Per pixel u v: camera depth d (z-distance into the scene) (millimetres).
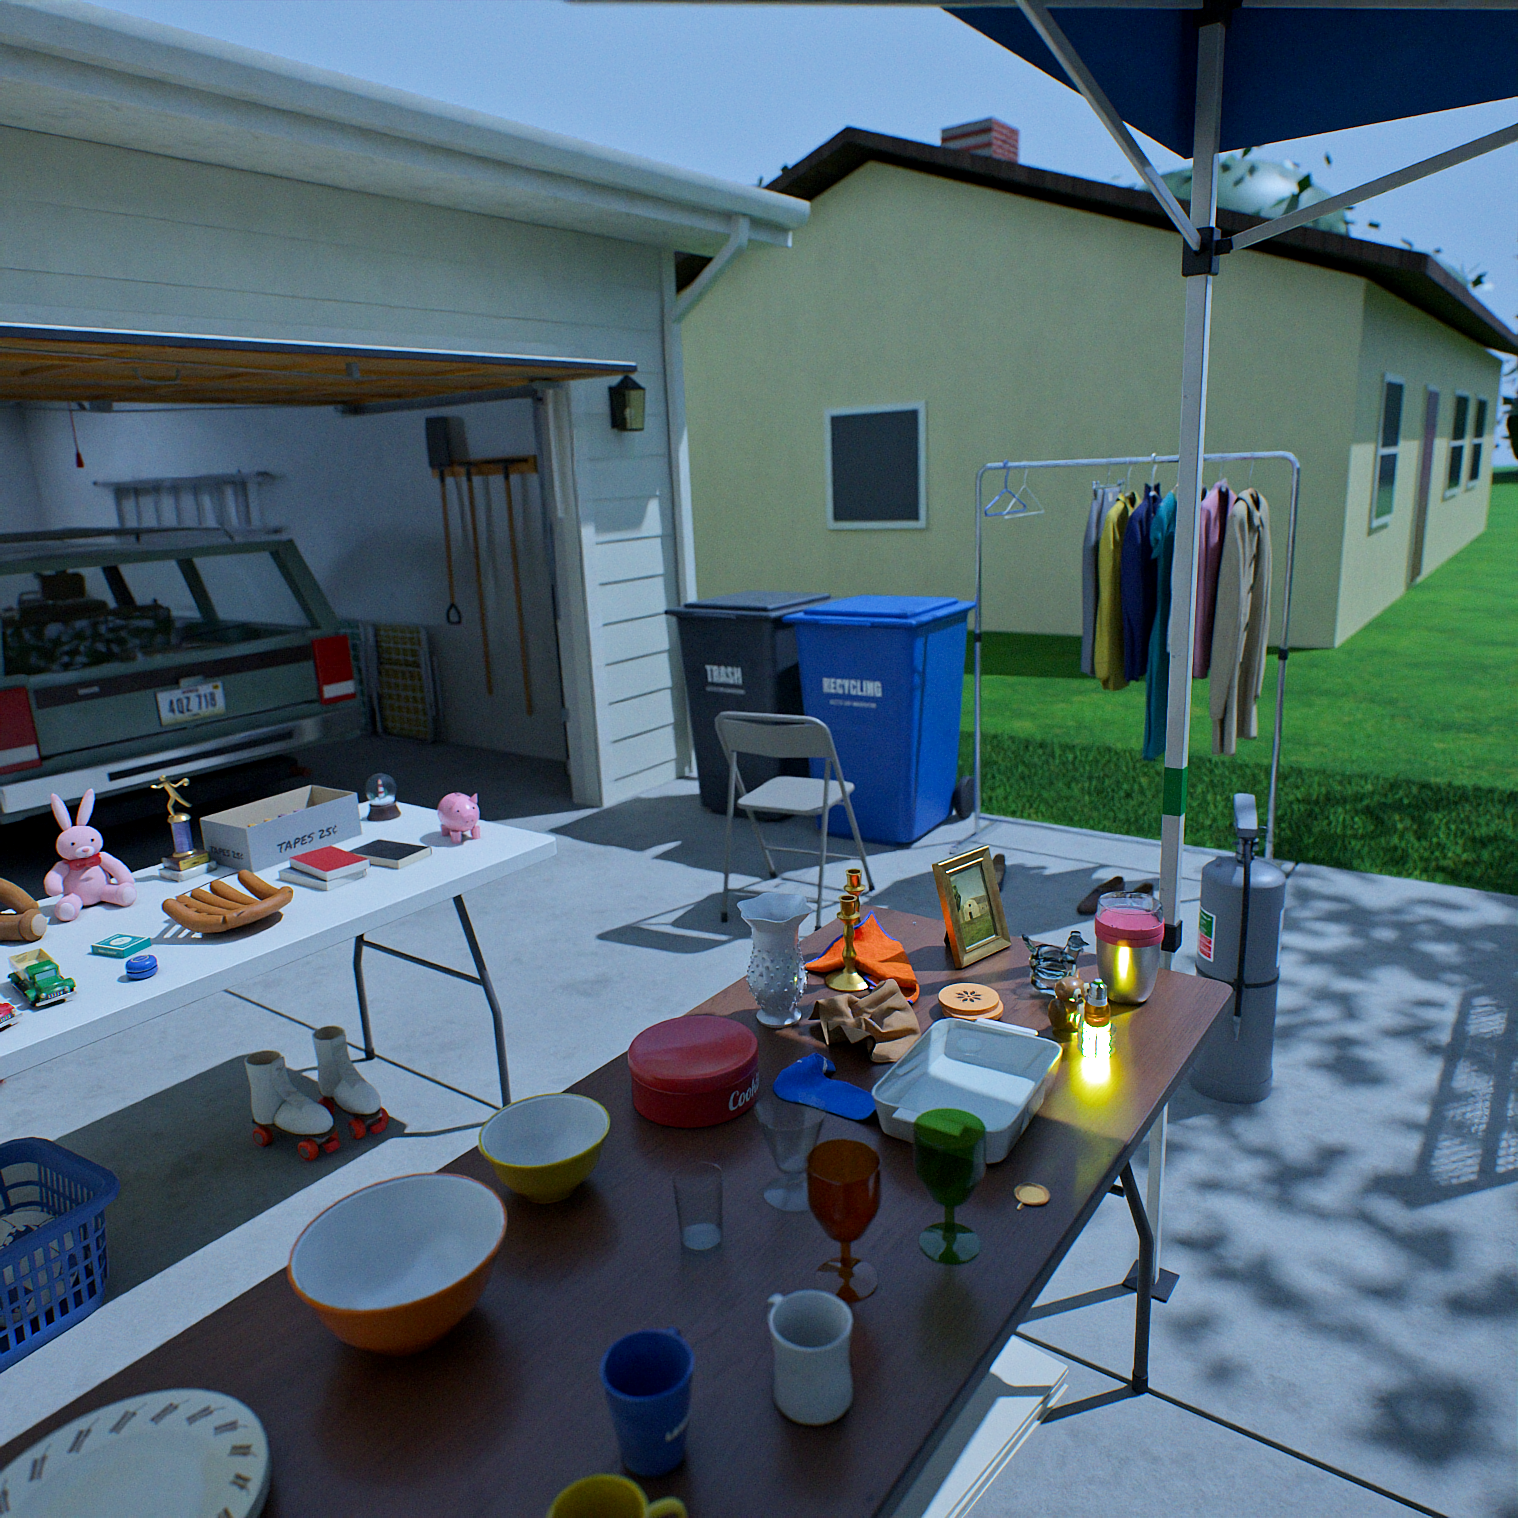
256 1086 2885
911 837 4928
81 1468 1064
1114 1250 2406
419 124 3836
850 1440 1085
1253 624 4260
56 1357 2244
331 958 4074
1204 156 1783
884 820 4939
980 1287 1276
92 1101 3186
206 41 3227
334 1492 1054
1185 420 1887
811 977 2064
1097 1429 1969
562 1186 1424
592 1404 1140
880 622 4644
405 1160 2841
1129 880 4461
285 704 5617
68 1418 1153
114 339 3243
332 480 7450
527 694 6699
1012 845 4921
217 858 2829
